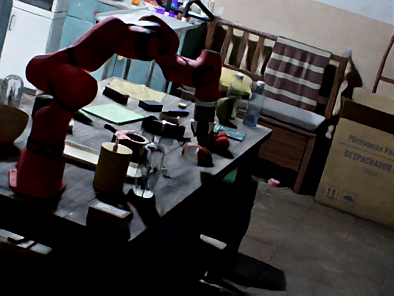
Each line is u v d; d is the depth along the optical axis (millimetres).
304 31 6994
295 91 6966
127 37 3419
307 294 5127
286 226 6027
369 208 6527
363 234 6265
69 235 3165
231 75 6754
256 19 7070
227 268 5173
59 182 3351
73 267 3638
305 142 6619
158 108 4600
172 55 3608
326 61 6864
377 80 6676
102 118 4231
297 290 5142
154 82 6860
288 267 5410
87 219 3132
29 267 3536
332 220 6364
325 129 6953
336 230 6201
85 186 3420
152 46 3404
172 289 4245
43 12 7040
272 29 7053
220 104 4673
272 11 7029
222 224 4910
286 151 6665
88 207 3243
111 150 3385
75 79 3182
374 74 6918
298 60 6905
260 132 4731
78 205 3237
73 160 3640
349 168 6513
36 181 3215
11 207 3150
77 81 3179
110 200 3357
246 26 6990
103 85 4782
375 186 6490
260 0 7038
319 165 7140
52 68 3222
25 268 3517
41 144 3253
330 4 6911
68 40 6977
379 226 6504
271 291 5042
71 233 3162
